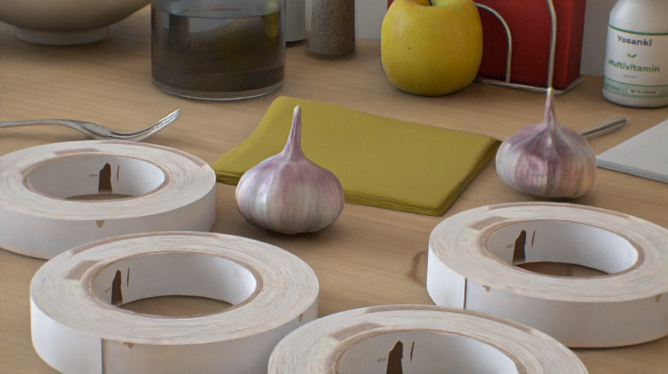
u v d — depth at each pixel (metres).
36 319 0.687
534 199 0.909
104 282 0.730
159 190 0.833
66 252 0.745
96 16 1.177
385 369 0.675
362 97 1.102
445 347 0.674
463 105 1.091
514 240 0.803
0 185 0.832
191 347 0.653
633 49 1.082
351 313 0.687
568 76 1.129
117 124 1.023
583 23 1.140
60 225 0.788
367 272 0.795
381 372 0.674
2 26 1.268
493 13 1.127
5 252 0.806
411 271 0.797
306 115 0.994
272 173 0.823
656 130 1.028
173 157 0.886
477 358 0.667
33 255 0.798
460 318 0.686
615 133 1.039
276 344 0.674
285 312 0.686
